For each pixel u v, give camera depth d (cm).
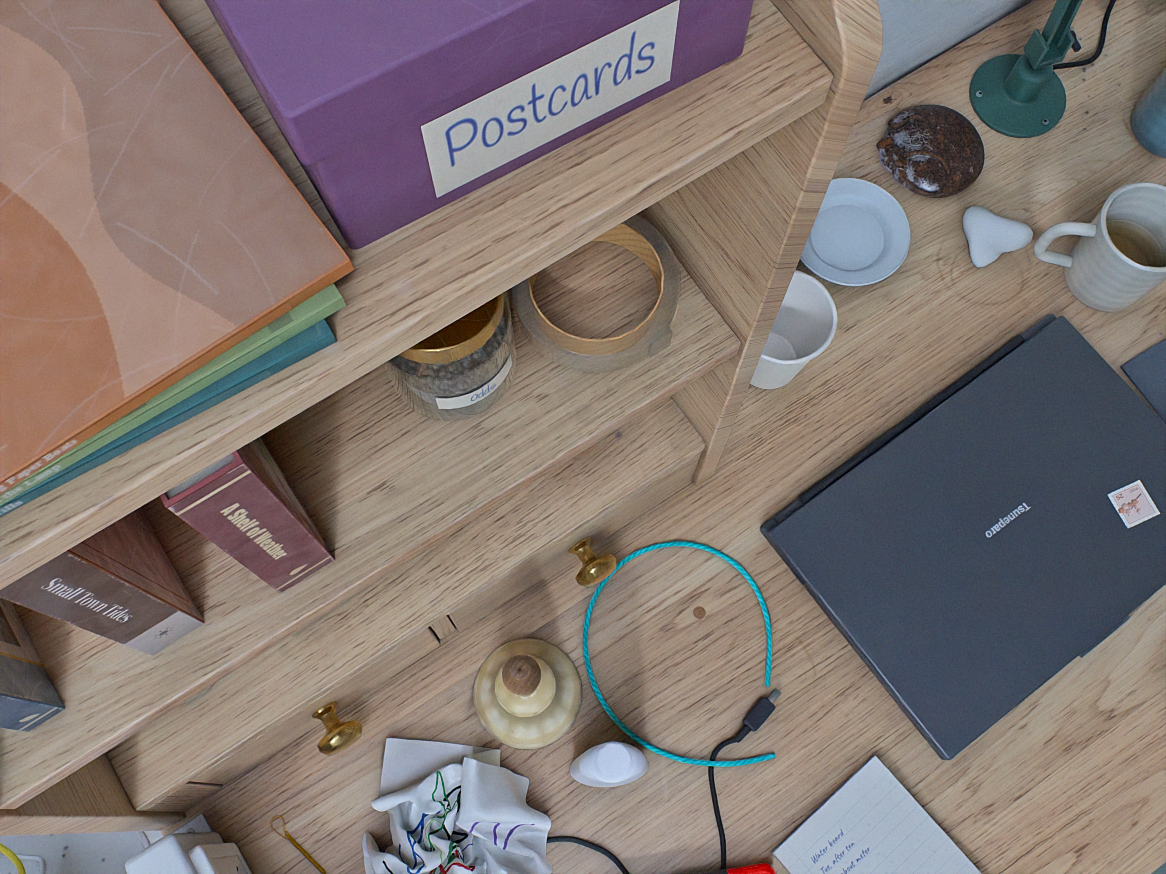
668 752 86.3
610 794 85.6
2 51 39.5
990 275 99.4
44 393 35.6
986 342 97.4
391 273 39.4
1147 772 86.5
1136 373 96.3
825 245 99.6
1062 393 93.8
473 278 39.3
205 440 37.4
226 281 36.9
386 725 87.0
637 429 83.9
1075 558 89.5
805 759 86.5
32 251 37.2
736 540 91.8
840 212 100.6
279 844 84.3
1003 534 90.1
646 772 86.1
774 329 96.9
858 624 87.7
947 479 91.4
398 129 34.8
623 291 66.7
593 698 87.8
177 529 62.0
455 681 88.1
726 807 85.4
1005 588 88.7
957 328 97.8
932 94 105.1
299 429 63.9
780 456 94.0
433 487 62.9
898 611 88.1
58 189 37.9
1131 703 88.0
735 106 41.6
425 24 31.8
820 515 90.4
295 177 40.5
